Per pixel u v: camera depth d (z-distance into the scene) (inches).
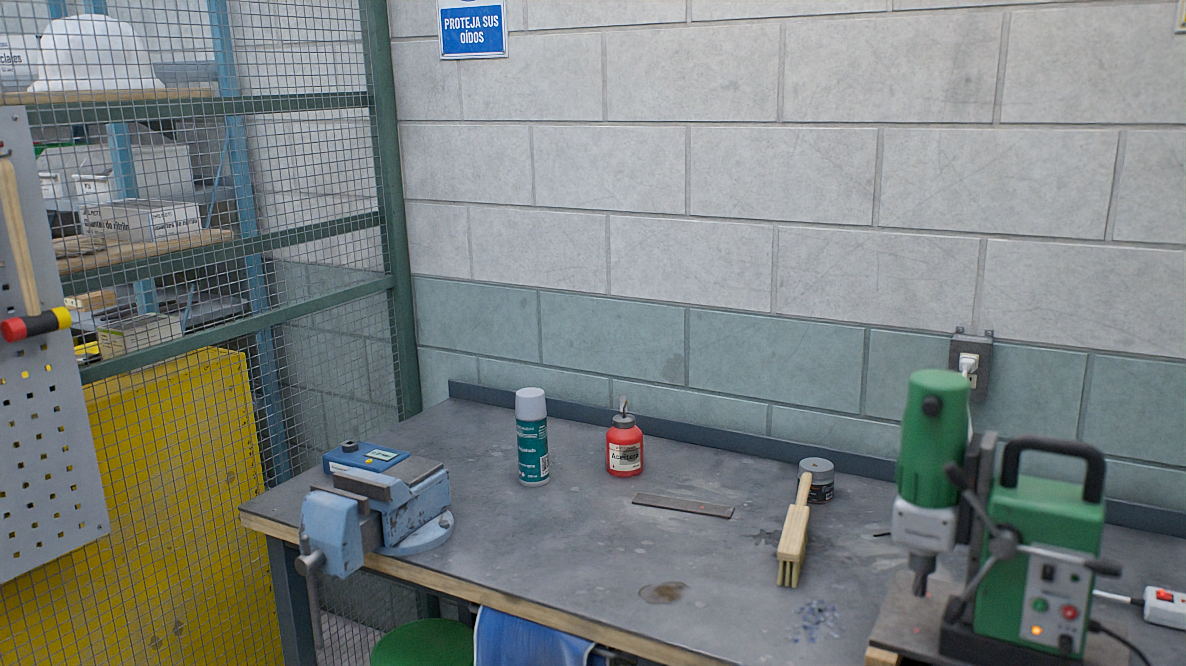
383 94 85.11
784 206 70.52
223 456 76.86
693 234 75.05
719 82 70.47
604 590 57.07
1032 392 65.02
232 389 76.87
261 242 75.53
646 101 73.97
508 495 70.31
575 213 80.31
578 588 57.36
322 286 98.96
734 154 71.42
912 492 45.47
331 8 87.90
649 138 74.72
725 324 75.78
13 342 56.99
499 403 89.00
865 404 71.65
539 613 56.45
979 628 45.31
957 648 46.19
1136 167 58.17
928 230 65.73
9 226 54.62
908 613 50.52
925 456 44.50
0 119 54.76
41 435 62.76
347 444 74.85
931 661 46.89
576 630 55.26
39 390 58.80
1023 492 43.67
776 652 50.58
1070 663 43.49
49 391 59.40
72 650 66.70
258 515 68.43
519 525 65.58
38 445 59.17
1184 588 55.74
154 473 71.09
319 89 91.49
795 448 74.23
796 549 56.33
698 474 73.15
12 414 57.46
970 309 65.63
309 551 56.25
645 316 79.47
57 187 91.24
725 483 71.44
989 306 64.92
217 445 76.17
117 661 70.14
